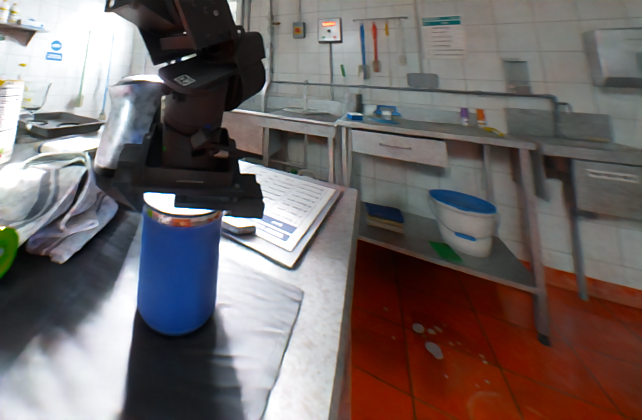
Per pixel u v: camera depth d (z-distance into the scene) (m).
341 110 2.123
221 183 0.227
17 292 0.242
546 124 1.494
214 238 0.237
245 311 0.240
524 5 1.659
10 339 0.197
